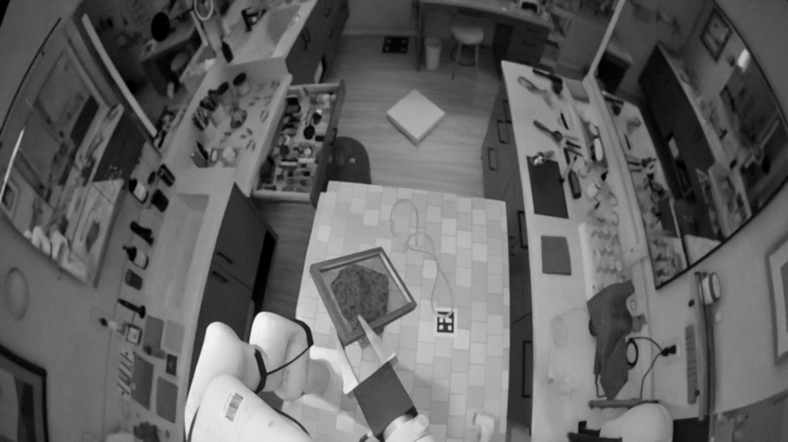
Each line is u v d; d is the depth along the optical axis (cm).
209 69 140.3
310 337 67.6
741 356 28.1
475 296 100.0
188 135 132.5
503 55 246.4
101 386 63.7
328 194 116.9
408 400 38.2
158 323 88.4
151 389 77.3
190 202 121.5
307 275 104.3
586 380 85.2
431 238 107.9
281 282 191.7
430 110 242.3
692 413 46.4
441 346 93.9
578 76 280.2
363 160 173.7
